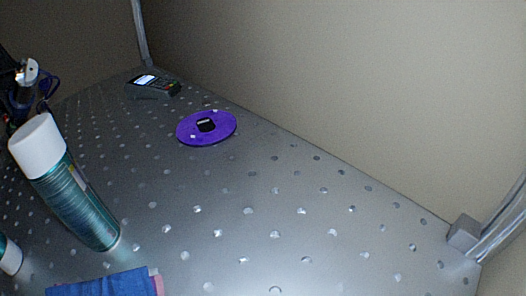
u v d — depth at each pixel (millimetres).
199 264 226
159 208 290
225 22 418
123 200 299
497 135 147
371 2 203
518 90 109
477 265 169
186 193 314
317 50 298
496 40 111
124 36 817
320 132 370
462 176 201
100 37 736
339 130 336
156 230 261
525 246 90
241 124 459
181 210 289
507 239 128
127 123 490
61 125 520
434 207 249
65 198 162
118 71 876
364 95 275
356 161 336
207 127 436
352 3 222
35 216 250
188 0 478
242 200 302
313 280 207
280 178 334
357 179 323
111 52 808
